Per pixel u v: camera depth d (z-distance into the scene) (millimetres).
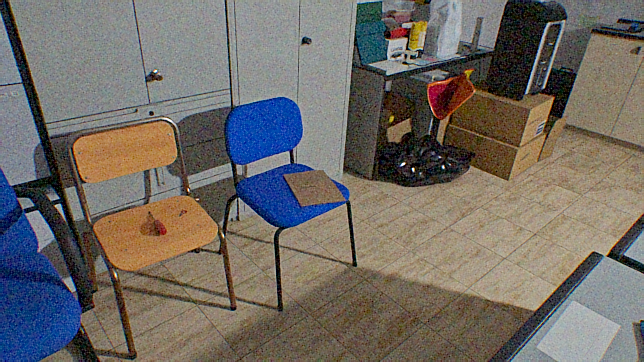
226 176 2292
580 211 2768
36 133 1615
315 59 2376
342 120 2735
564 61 4345
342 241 2373
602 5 3971
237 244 2307
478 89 3188
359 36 2663
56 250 1749
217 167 2229
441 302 2006
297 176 2073
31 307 1310
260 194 1920
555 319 958
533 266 2266
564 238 2500
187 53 1872
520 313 1970
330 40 2393
